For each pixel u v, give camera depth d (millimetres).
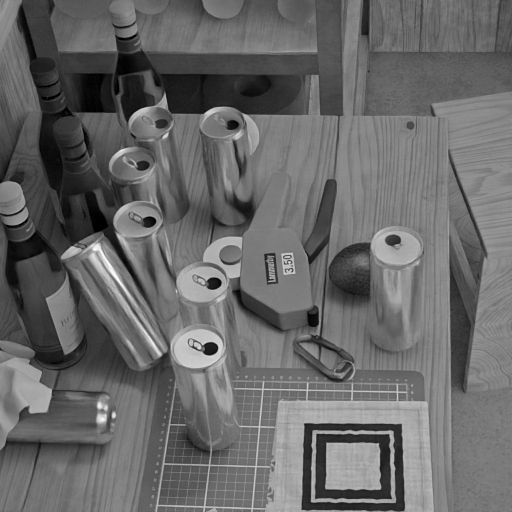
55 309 1220
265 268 1335
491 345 2147
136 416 1249
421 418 1212
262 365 1283
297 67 1613
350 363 1262
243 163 1356
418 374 1254
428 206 1430
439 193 1443
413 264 1168
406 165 1482
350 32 2231
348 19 2260
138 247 1227
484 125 2121
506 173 2031
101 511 1173
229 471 1189
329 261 1380
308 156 1508
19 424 1197
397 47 2987
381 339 1264
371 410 1224
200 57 1618
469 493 2112
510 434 2191
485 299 2038
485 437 2190
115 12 1309
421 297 1231
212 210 1425
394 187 1457
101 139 1563
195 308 1151
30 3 1576
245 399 1249
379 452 1188
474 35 2932
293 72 1621
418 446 1189
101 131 1574
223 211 1408
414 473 1168
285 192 1425
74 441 1204
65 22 1685
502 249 1912
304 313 1296
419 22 2920
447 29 2926
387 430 1205
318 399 1242
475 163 2055
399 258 1173
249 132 1470
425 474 1166
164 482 1186
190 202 1467
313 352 1290
